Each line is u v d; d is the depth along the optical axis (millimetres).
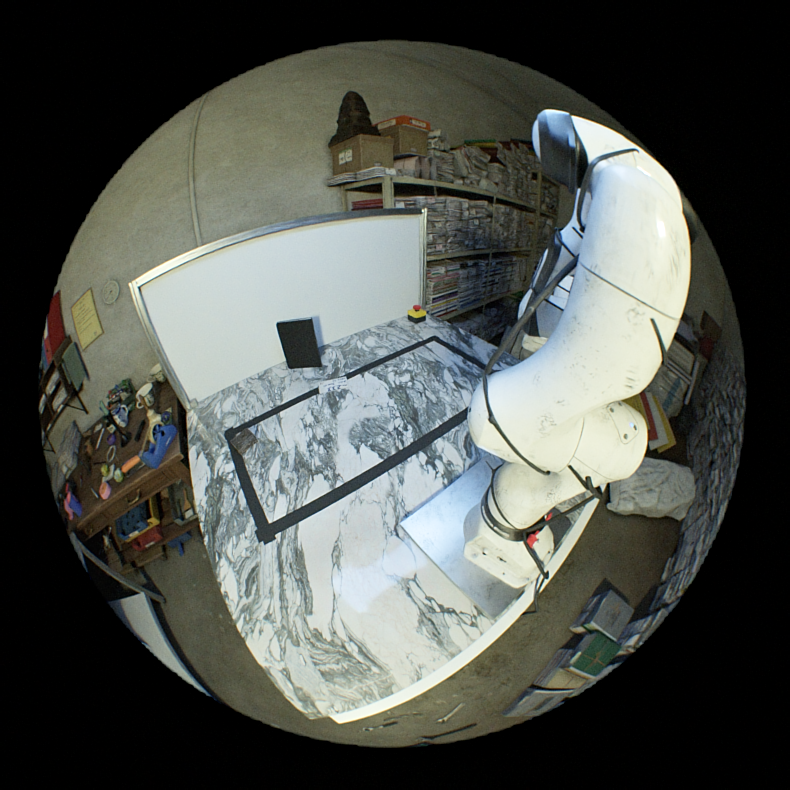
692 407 1235
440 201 1308
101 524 474
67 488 378
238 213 1023
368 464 660
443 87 1007
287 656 282
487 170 1550
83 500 416
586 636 510
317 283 957
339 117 867
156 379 1018
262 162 908
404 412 802
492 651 697
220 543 465
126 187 362
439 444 703
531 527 351
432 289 1684
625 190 74
